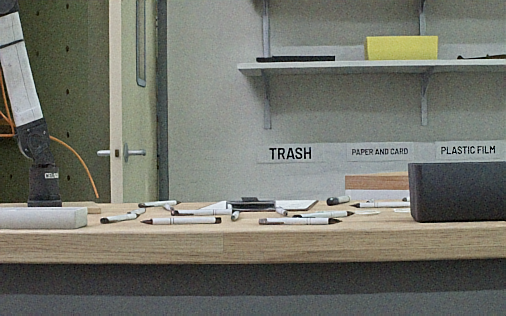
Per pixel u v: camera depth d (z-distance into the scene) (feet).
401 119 13.676
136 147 12.039
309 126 13.756
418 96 13.660
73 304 4.968
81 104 18.677
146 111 12.898
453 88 13.629
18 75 6.196
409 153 13.656
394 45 12.601
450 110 13.632
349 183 9.774
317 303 4.891
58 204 6.031
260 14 13.796
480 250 4.661
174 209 6.163
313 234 4.711
